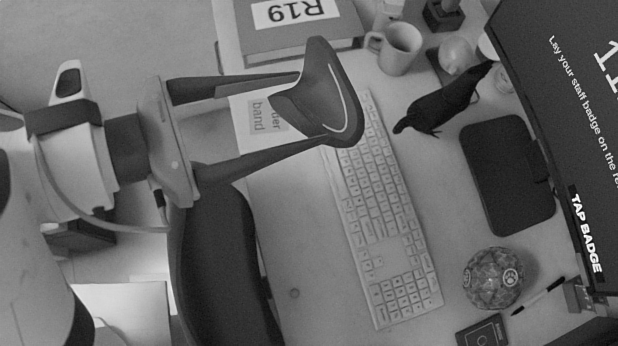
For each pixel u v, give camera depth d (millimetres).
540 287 623
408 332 604
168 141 287
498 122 716
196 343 388
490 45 750
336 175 676
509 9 551
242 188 1466
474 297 553
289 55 766
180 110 1494
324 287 630
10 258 163
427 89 755
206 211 500
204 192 300
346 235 659
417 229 646
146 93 298
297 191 683
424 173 697
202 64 1253
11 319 165
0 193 167
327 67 354
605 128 409
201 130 1543
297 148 334
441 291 626
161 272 1355
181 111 1504
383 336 602
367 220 651
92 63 1055
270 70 763
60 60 983
